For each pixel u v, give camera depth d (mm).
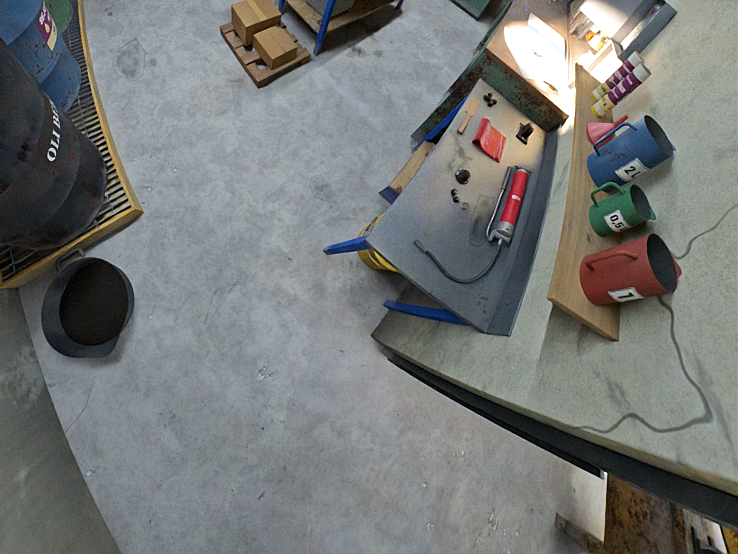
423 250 607
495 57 1272
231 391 420
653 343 155
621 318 229
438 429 442
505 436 410
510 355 324
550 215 687
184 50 1629
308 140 1542
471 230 698
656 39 770
